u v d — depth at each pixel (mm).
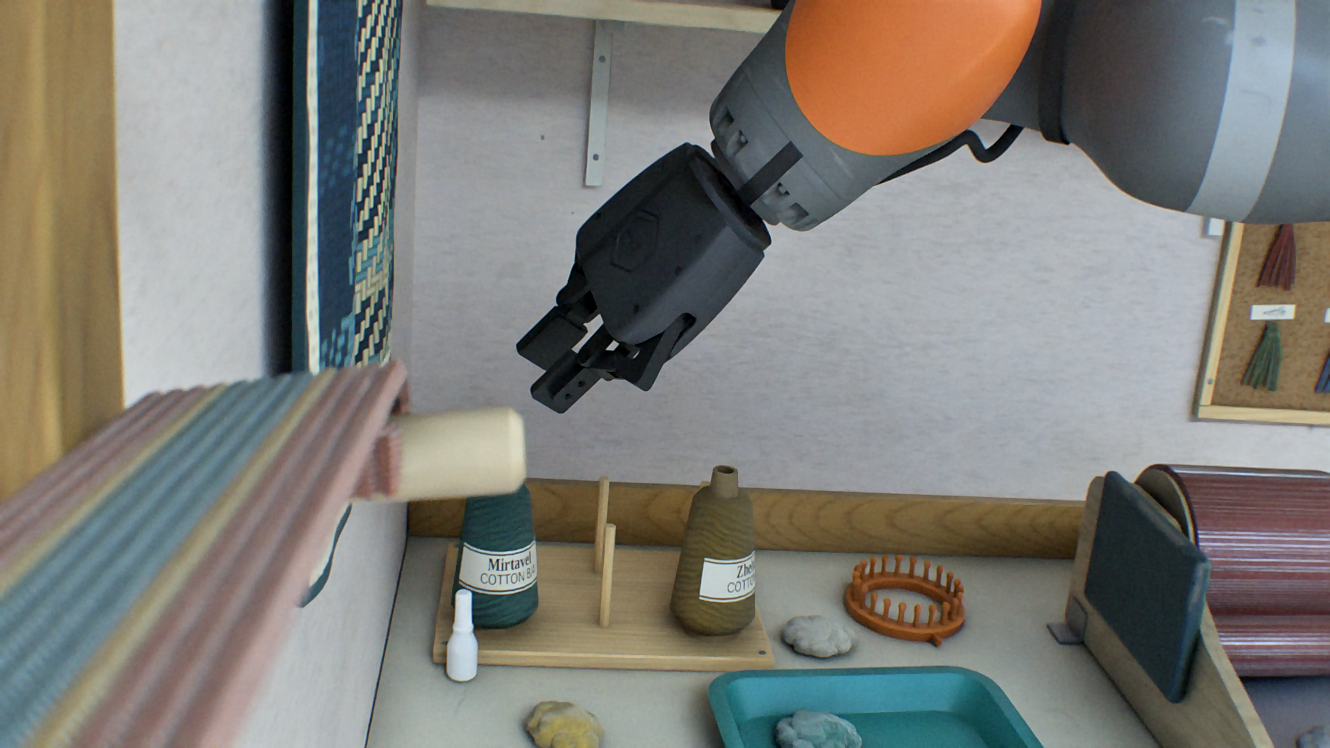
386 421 304
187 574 167
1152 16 695
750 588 1330
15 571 173
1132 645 1277
